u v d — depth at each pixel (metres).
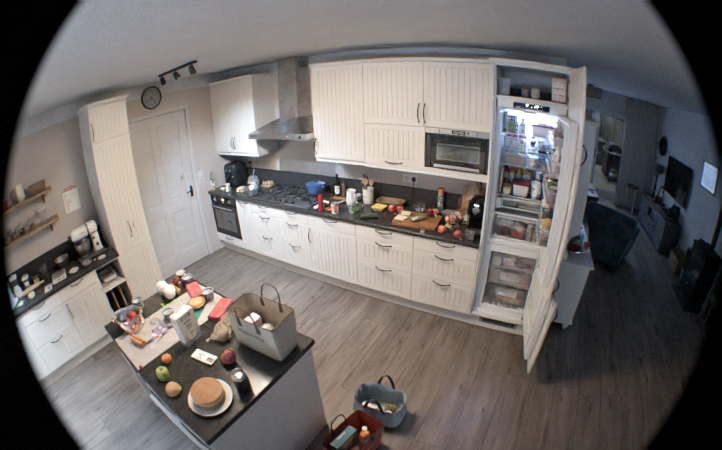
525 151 2.335
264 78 3.621
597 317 2.815
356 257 3.350
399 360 2.663
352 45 2.643
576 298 2.589
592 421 1.700
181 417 1.131
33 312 1.647
